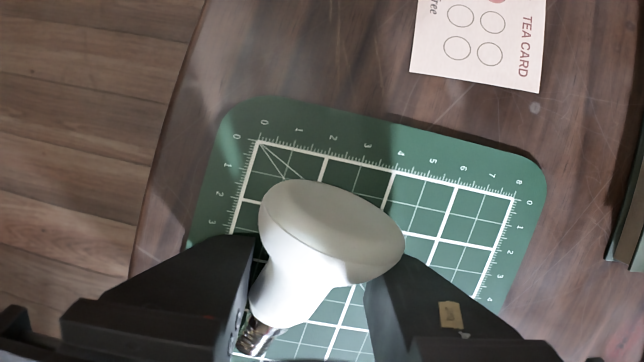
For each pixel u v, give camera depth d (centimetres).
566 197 19.2
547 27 18.0
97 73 91.6
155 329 9.1
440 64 17.8
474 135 18.4
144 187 96.1
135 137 94.5
